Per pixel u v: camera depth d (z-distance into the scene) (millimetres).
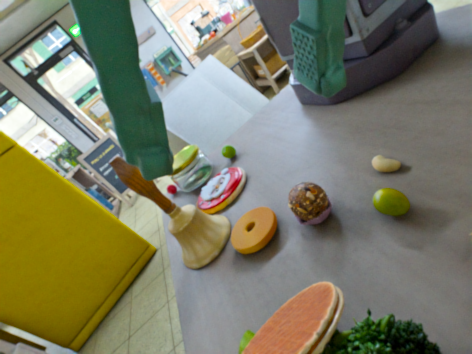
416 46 338
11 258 1440
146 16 4155
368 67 343
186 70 4629
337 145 314
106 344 1526
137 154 116
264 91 3400
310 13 118
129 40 83
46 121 4140
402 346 98
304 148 355
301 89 430
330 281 195
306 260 222
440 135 232
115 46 82
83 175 3412
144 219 2645
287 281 218
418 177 215
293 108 479
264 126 501
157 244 2065
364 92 367
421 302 152
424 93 287
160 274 1723
